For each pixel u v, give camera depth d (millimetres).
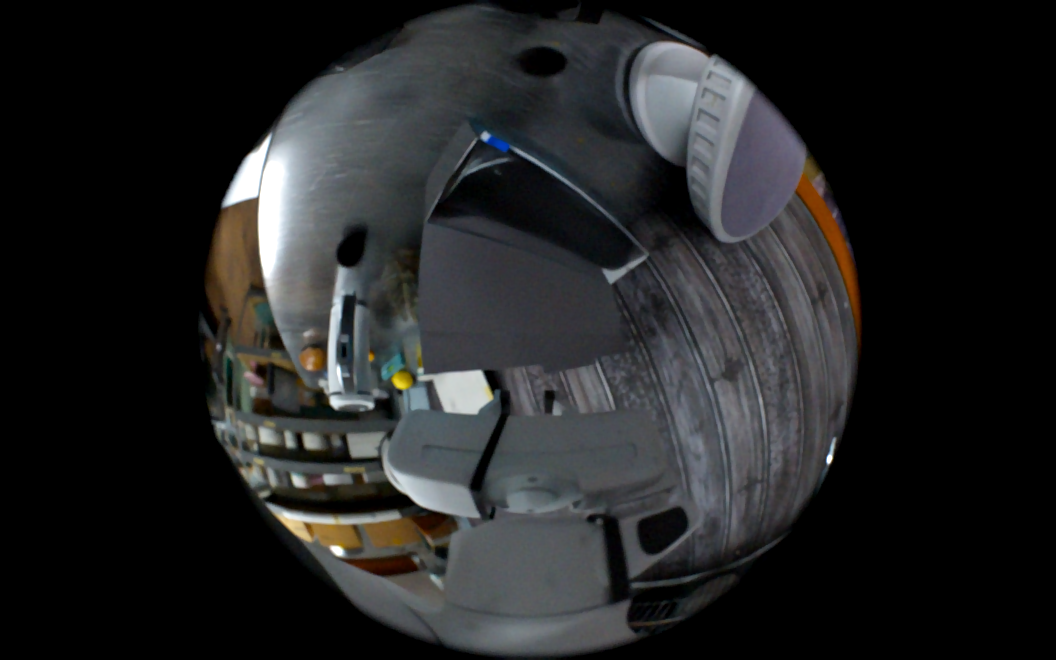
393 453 105
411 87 77
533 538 55
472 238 193
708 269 281
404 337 485
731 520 144
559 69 84
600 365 420
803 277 125
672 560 190
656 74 69
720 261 264
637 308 375
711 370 271
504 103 131
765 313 202
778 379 170
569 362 239
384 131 110
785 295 166
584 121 166
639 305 372
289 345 292
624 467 111
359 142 104
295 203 105
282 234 119
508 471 102
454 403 690
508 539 55
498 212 189
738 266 239
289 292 197
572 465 120
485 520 106
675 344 322
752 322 221
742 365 230
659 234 344
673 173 252
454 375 669
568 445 134
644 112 131
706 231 278
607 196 292
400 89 73
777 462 121
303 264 182
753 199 107
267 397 596
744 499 147
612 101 136
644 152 213
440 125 134
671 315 329
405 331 463
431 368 139
